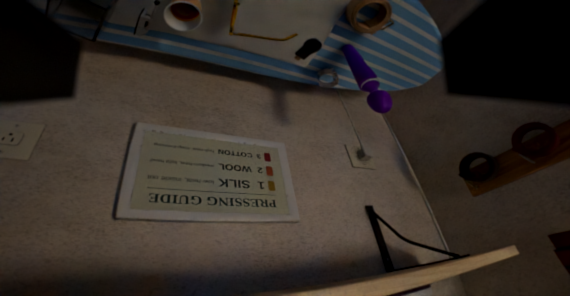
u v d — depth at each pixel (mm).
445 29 723
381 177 689
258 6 438
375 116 888
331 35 519
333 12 465
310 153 621
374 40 540
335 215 538
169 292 324
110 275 304
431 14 772
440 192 689
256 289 378
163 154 438
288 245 449
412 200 690
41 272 268
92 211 341
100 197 357
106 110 447
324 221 516
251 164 511
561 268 417
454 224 636
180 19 415
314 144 648
